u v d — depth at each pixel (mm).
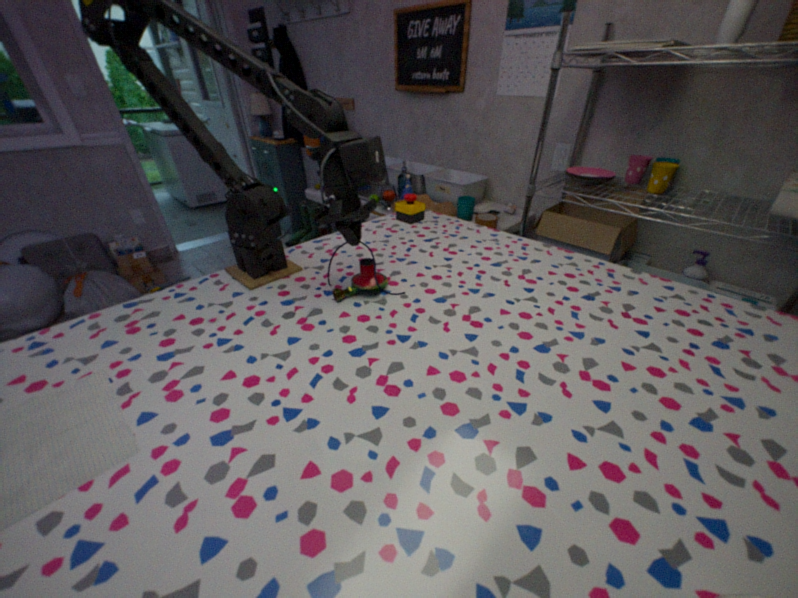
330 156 574
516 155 1659
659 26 1142
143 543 331
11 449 414
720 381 513
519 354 562
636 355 561
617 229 1212
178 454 409
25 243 2315
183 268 2744
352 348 573
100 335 599
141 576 309
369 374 522
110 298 2042
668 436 433
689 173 1240
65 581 305
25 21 1974
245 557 321
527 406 472
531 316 653
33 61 2042
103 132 2385
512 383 508
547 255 882
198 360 546
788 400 483
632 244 1320
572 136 1456
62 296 2196
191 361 544
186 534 337
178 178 3754
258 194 678
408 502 364
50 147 2224
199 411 462
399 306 680
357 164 558
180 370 527
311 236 3021
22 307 1927
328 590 301
